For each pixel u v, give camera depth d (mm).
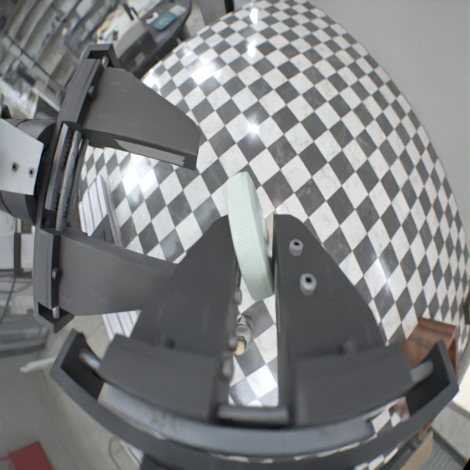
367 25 293
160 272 82
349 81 353
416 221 276
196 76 439
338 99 353
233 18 459
